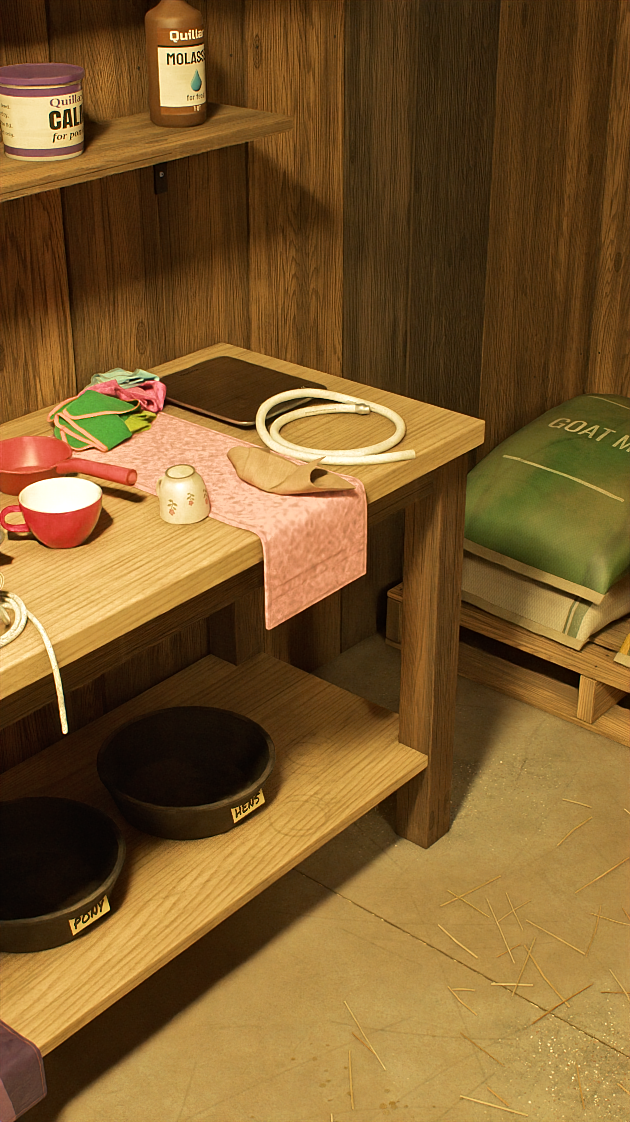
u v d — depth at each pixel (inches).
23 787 95.83
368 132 107.28
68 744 100.10
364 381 116.19
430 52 109.90
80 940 83.16
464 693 119.89
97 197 89.36
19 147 78.30
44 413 90.33
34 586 70.90
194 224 96.54
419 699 97.36
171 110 85.26
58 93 77.07
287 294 105.74
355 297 112.03
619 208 135.43
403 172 111.91
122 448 85.14
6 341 87.45
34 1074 76.07
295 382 92.89
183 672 108.14
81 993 79.52
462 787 108.70
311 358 110.09
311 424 88.65
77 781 96.39
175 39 83.43
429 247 117.34
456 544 92.85
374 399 92.20
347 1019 88.37
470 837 103.55
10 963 81.56
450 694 98.18
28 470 82.28
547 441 122.12
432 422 88.87
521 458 120.80
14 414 89.64
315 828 91.99
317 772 97.18
